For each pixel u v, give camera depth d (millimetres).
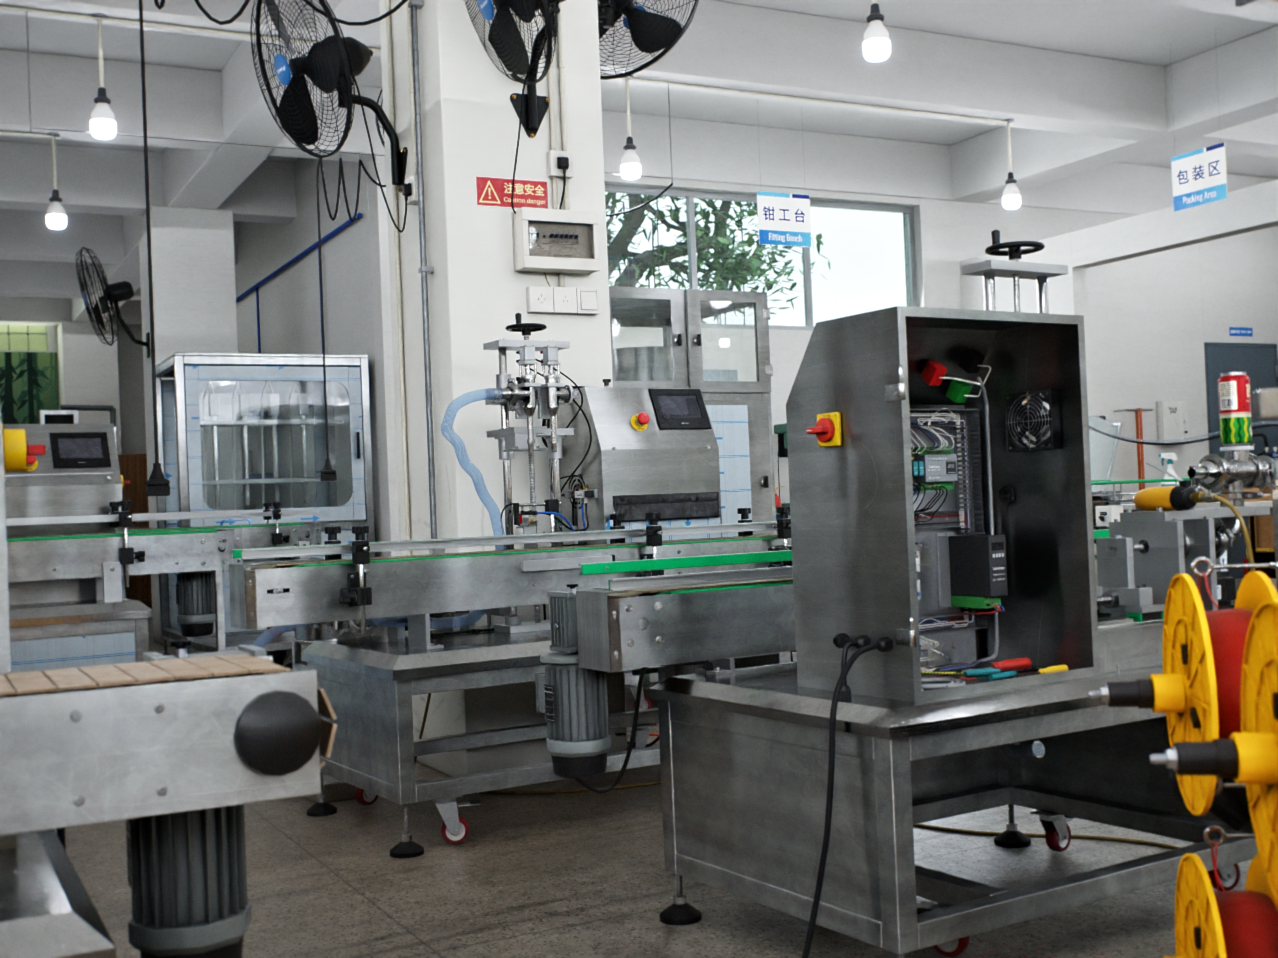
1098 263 10042
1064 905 2651
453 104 4700
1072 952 2731
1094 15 8221
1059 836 3447
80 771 1431
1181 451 12306
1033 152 10363
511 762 4721
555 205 4838
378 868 3594
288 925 3125
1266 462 3271
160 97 8416
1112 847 3506
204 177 9449
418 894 3335
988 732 2563
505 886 3374
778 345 10424
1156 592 3030
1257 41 8647
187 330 10314
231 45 8131
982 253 11347
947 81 8441
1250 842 2949
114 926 3172
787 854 2697
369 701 3880
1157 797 3232
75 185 10144
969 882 2703
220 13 6489
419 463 4982
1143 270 12165
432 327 4821
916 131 10705
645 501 4545
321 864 3659
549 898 3255
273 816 4271
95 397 15948
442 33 4690
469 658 3822
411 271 4998
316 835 3994
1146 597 2930
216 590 7524
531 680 3920
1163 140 9497
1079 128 9094
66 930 1375
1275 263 12938
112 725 1447
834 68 8065
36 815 1411
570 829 3940
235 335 10471
